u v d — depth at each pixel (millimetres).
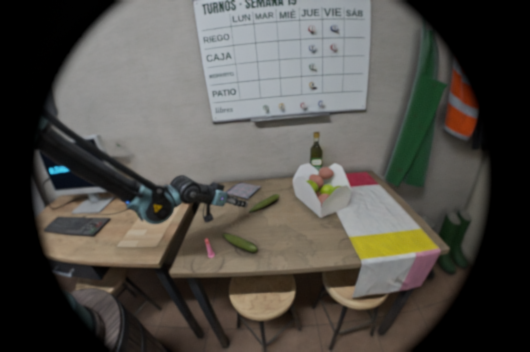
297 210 901
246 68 921
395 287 692
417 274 659
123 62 904
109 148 1122
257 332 1094
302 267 635
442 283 1172
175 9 803
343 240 718
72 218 966
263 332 849
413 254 615
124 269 1017
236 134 1085
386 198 912
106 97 983
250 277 938
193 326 1001
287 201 971
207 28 837
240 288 889
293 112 1017
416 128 951
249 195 1023
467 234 1300
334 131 1074
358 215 829
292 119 1046
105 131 1073
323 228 784
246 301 831
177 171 1194
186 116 1040
